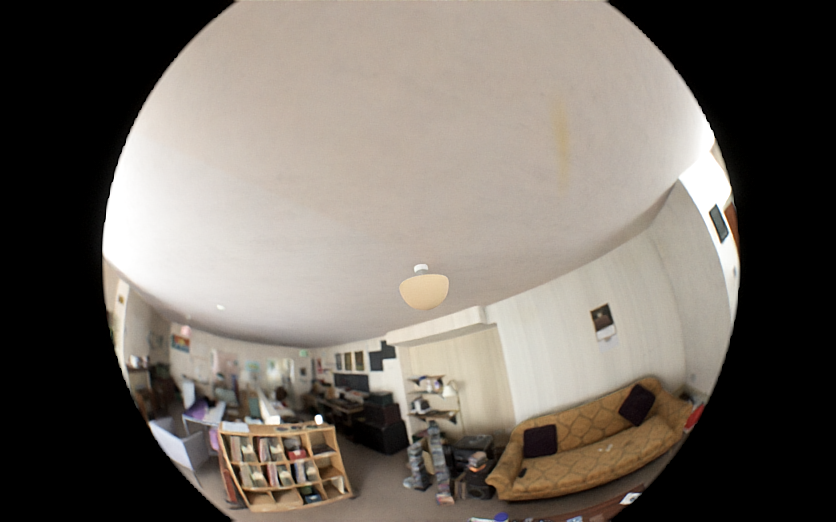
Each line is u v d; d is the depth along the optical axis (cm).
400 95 34.4
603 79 20.4
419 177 59.2
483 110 39.6
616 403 91.0
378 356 390.9
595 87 24.6
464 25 18.2
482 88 33.6
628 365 116.2
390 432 258.0
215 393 335.9
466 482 109.0
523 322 235.2
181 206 32.7
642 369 97.6
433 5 13.4
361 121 38.8
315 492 85.6
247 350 445.0
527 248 120.1
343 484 110.3
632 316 133.0
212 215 45.6
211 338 343.1
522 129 44.6
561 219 92.6
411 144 47.8
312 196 56.7
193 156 22.9
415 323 303.9
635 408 62.6
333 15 12.0
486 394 260.2
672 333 76.1
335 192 57.9
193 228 44.8
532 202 77.1
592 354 158.3
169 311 132.1
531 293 239.5
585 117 36.2
